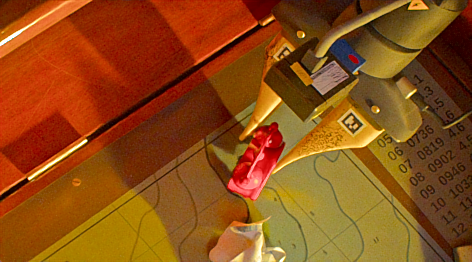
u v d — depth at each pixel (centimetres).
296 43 63.6
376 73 58.6
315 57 53.2
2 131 77.2
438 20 54.1
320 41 51.6
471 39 76.4
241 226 73.9
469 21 74.7
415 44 56.1
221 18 80.6
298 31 61.8
